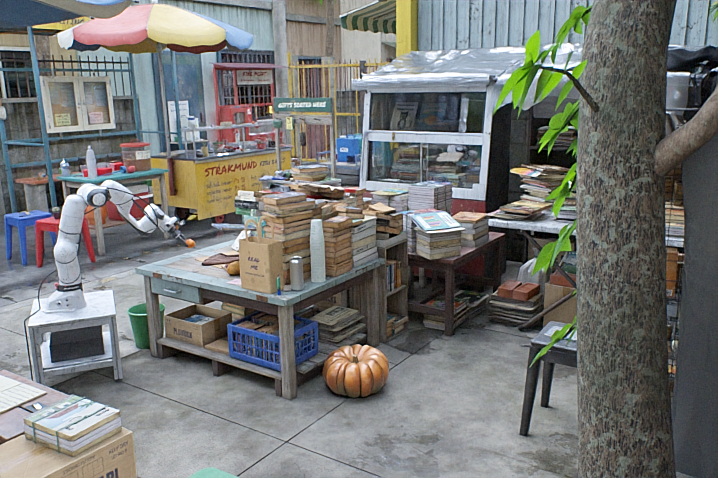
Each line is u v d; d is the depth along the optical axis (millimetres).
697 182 2266
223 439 3077
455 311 4316
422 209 4599
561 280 4145
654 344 2103
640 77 2089
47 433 2181
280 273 3406
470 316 4554
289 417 3262
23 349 4188
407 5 6036
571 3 5372
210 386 3614
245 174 7792
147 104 10120
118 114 9724
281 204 3451
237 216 8198
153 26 6139
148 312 3963
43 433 2189
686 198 2289
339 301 4394
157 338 3993
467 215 4516
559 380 3607
